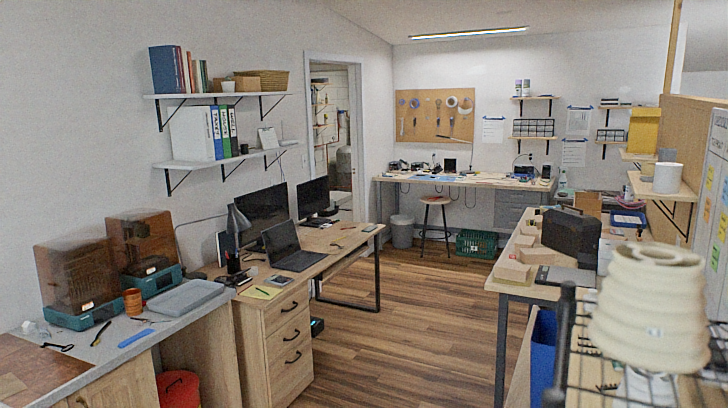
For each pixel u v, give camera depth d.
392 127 5.398
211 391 2.470
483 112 4.924
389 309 3.804
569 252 2.390
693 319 0.565
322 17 3.850
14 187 1.881
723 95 6.026
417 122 5.251
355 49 4.421
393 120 5.395
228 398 2.420
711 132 1.518
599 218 2.872
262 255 3.003
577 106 4.514
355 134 4.710
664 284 0.559
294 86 3.574
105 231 2.256
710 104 1.599
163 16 2.453
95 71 2.145
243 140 3.099
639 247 0.628
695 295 0.565
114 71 2.229
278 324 2.459
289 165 3.601
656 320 0.566
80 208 2.134
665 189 1.726
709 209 1.453
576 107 4.520
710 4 3.519
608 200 4.156
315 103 7.210
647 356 0.574
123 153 2.308
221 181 2.944
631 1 3.514
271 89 2.941
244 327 2.414
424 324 3.545
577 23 4.132
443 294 4.052
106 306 1.935
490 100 4.863
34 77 1.914
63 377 1.559
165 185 2.555
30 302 1.972
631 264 0.579
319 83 7.051
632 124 2.718
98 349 1.729
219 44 2.832
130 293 2.019
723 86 6.005
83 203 2.145
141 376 1.829
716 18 3.852
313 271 2.710
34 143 1.935
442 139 5.168
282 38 3.389
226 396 2.424
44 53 1.941
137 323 1.919
